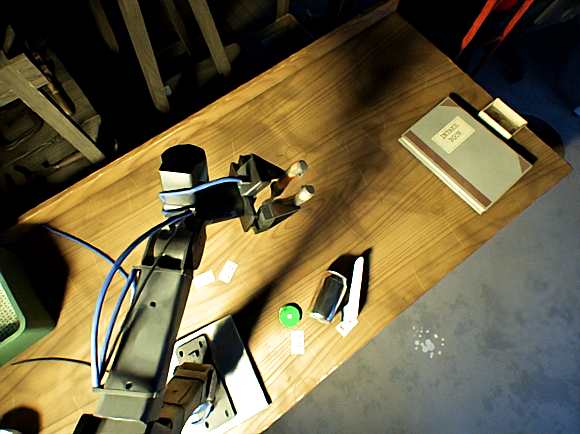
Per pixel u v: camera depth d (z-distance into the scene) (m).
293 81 1.075
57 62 1.192
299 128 1.021
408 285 0.875
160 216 0.931
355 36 1.134
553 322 1.673
